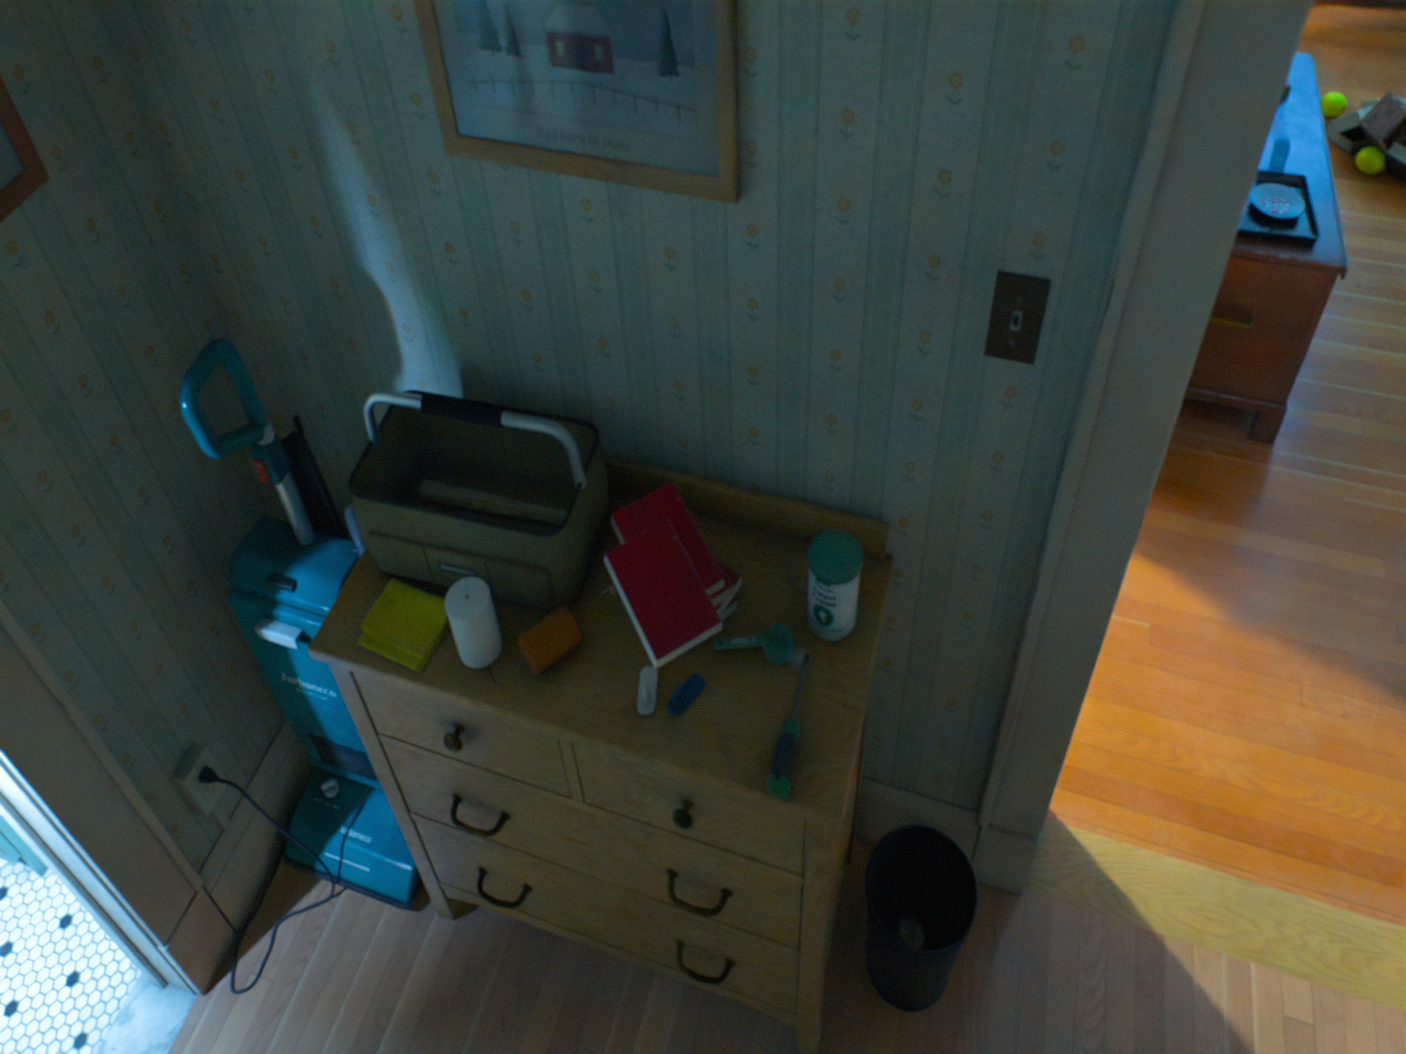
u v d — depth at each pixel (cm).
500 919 217.9
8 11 141.0
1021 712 179.7
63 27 149.4
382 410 190.7
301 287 177.5
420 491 174.8
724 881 165.1
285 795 228.5
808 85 124.7
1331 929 206.8
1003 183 124.0
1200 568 262.6
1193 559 264.4
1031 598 163.2
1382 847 216.7
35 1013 211.3
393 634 160.2
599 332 160.7
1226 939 206.9
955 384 144.3
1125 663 247.0
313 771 230.1
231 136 161.4
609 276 153.2
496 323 167.0
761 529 169.7
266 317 185.5
